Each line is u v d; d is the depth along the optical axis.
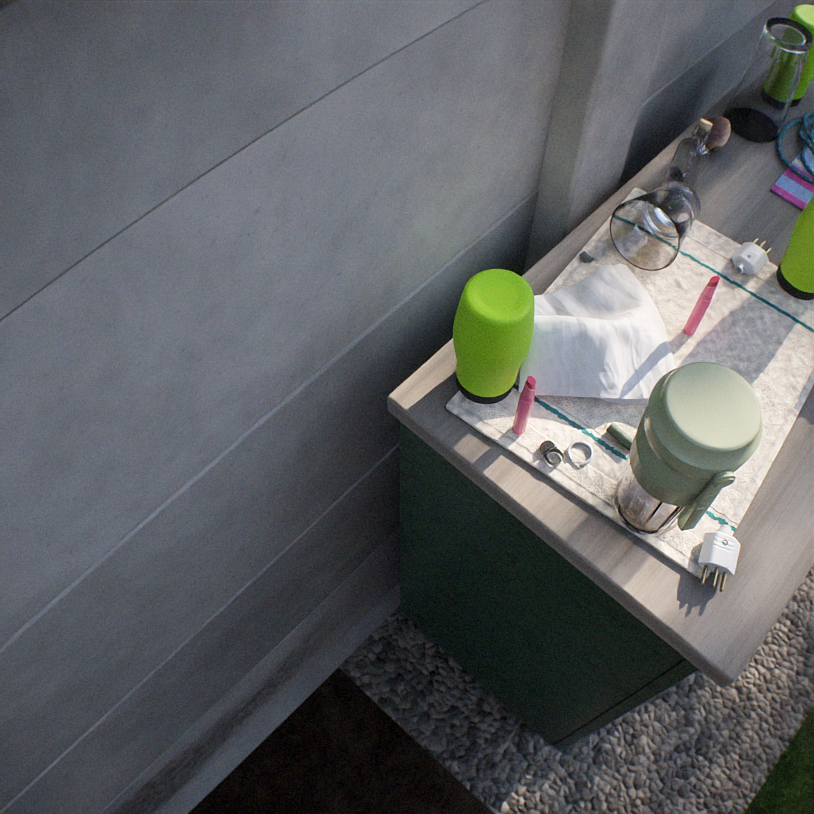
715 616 0.667
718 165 0.957
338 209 0.633
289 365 0.732
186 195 0.492
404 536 1.135
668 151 0.967
